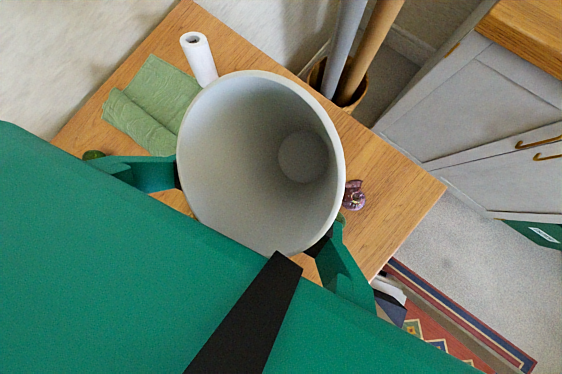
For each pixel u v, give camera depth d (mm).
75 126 364
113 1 321
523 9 358
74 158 58
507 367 414
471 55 456
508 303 954
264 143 140
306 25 812
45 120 355
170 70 359
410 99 673
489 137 593
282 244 79
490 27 379
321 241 79
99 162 69
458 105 580
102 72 373
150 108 354
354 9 438
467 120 598
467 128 620
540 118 467
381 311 444
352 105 782
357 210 301
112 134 355
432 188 296
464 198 910
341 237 78
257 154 138
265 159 150
